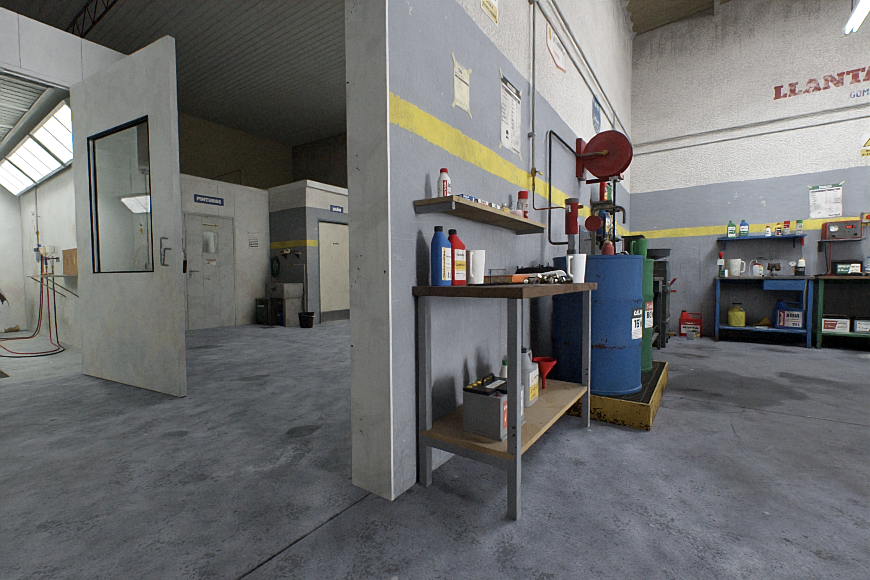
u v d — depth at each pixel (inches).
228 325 283.54
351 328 64.47
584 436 84.84
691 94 226.55
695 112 225.78
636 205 245.13
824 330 186.53
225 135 382.34
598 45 169.57
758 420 93.54
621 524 54.71
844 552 48.92
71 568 47.05
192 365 156.75
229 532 53.53
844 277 176.29
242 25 222.35
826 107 194.81
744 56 212.24
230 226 283.43
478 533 52.99
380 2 58.18
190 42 240.21
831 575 45.19
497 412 60.15
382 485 61.75
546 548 49.98
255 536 52.67
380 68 58.67
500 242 91.74
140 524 55.40
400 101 60.94
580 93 147.01
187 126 354.24
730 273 211.51
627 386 96.09
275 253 305.49
